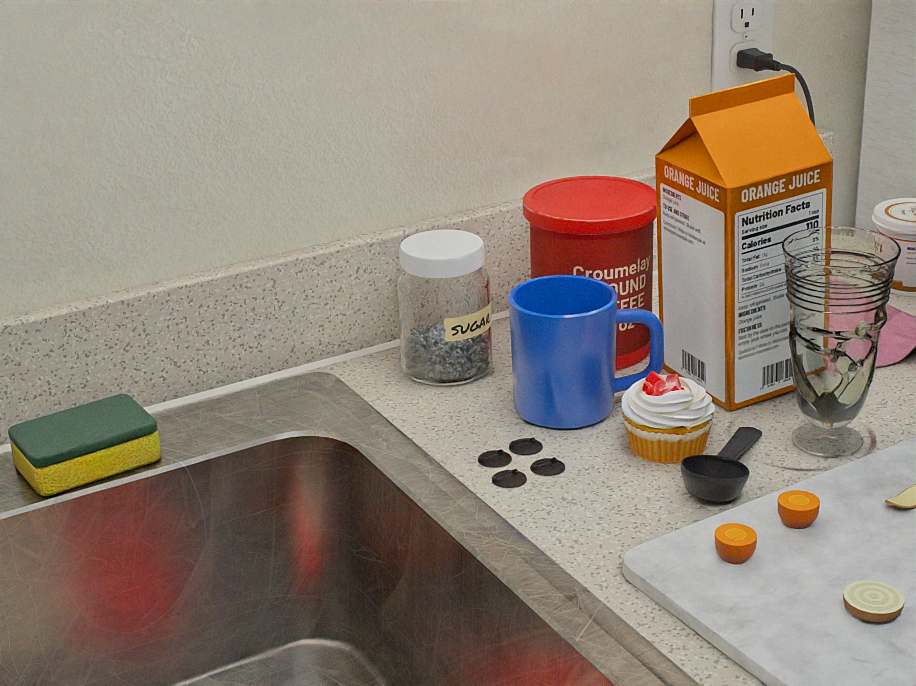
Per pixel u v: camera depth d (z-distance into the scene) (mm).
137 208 1144
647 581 921
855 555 937
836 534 960
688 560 940
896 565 925
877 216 1315
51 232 1117
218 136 1156
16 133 1078
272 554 1163
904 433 1101
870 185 1455
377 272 1247
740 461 1073
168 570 1122
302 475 1150
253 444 1128
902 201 1347
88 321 1134
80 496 1074
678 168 1115
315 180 1212
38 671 1093
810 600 895
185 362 1187
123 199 1136
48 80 1076
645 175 1355
